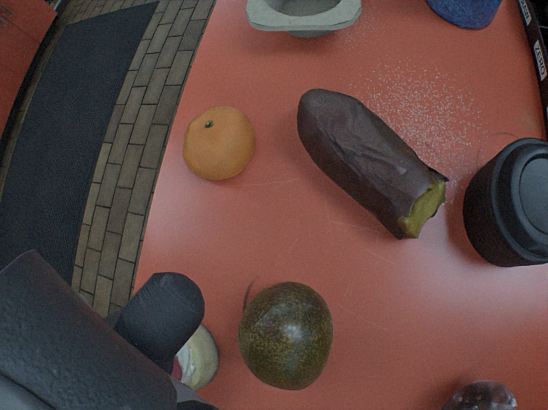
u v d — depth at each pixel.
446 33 0.295
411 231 0.239
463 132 0.273
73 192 1.481
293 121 0.317
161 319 0.076
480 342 0.233
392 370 0.250
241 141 0.282
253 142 0.296
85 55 1.697
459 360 0.235
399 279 0.265
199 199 0.326
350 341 0.265
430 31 0.300
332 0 0.333
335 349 0.266
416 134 0.285
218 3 0.378
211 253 0.312
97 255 1.374
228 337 0.292
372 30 0.317
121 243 1.350
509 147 0.196
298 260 0.290
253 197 0.312
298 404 0.263
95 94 1.582
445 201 0.267
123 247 1.344
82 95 1.614
